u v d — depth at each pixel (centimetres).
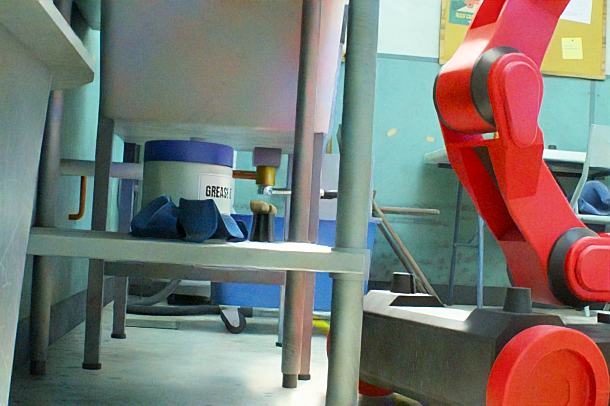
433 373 141.8
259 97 188.8
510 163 146.9
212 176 156.8
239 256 106.0
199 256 105.4
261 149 229.8
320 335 275.5
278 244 140.0
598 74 453.7
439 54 443.8
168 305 345.6
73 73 24.3
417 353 146.6
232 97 188.1
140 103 186.0
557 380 127.1
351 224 108.2
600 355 128.2
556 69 451.0
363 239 108.9
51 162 173.5
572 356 128.0
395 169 441.6
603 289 152.9
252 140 213.9
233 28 187.6
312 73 180.0
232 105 188.2
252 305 263.6
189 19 186.5
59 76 24.9
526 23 152.2
